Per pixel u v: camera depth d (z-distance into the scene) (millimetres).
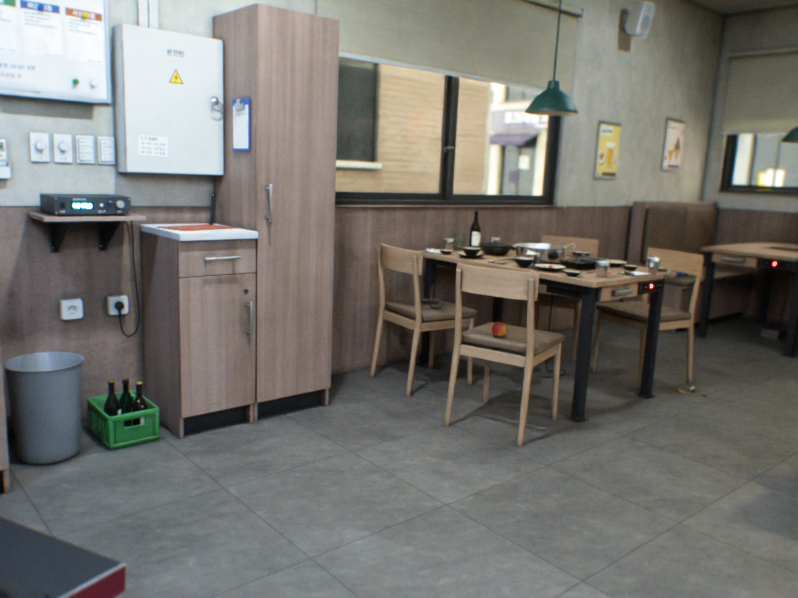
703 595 2058
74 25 2868
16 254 2883
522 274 3045
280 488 2624
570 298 4550
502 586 2060
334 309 4016
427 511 2495
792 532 2458
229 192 3277
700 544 2349
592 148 5395
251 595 1964
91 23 2909
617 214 5783
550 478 2814
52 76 2847
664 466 2982
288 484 2660
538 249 3889
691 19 6022
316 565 2126
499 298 4715
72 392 2746
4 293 2878
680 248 6181
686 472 2930
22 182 2852
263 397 3279
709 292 5442
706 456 3112
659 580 2126
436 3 4107
